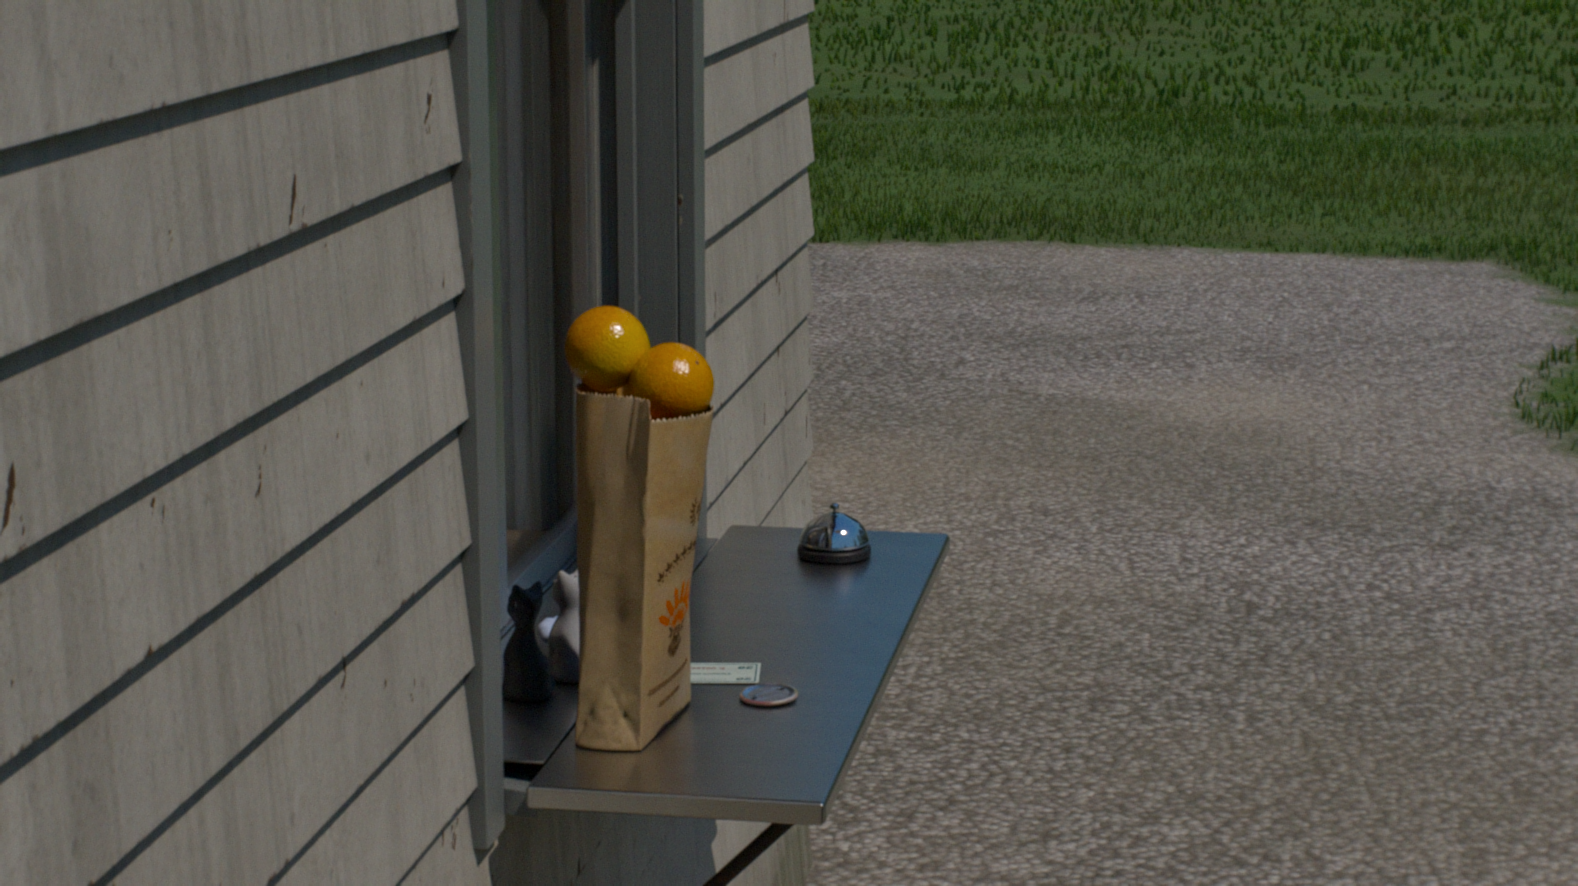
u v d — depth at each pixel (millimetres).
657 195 3348
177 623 1812
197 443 1834
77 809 1679
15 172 1577
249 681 1956
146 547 1773
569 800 2534
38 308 1593
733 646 2962
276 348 1984
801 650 2948
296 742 2068
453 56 2392
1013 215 12935
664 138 3332
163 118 1786
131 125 1737
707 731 2689
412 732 2362
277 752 2030
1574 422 8730
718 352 3603
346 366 2159
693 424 2605
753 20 3735
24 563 1607
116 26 1696
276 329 1987
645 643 2617
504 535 3012
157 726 1800
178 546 1823
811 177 14374
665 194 3346
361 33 2137
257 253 1961
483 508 2484
